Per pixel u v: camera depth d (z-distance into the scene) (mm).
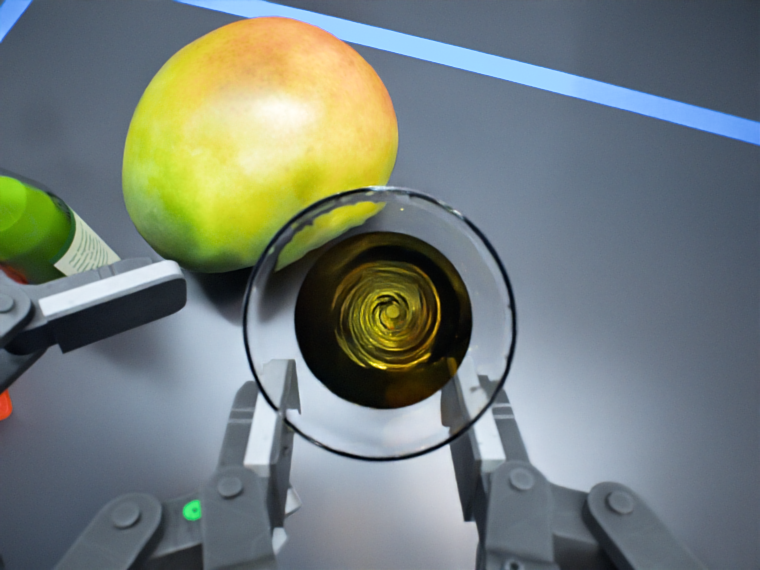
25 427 298
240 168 249
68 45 407
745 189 369
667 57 415
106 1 425
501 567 87
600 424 305
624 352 322
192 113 247
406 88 396
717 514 288
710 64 413
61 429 298
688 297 337
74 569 90
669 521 286
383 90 290
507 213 357
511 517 101
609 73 407
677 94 400
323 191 268
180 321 324
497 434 120
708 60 415
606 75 406
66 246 253
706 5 438
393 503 287
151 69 399
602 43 418
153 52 405
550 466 296
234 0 428
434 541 281
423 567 276
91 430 298
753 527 286
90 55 403
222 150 246
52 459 292
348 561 276
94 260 277
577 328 327
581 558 105
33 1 424
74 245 259
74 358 314
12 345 142
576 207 360
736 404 311
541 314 330
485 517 112
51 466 290
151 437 298
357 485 290
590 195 364
